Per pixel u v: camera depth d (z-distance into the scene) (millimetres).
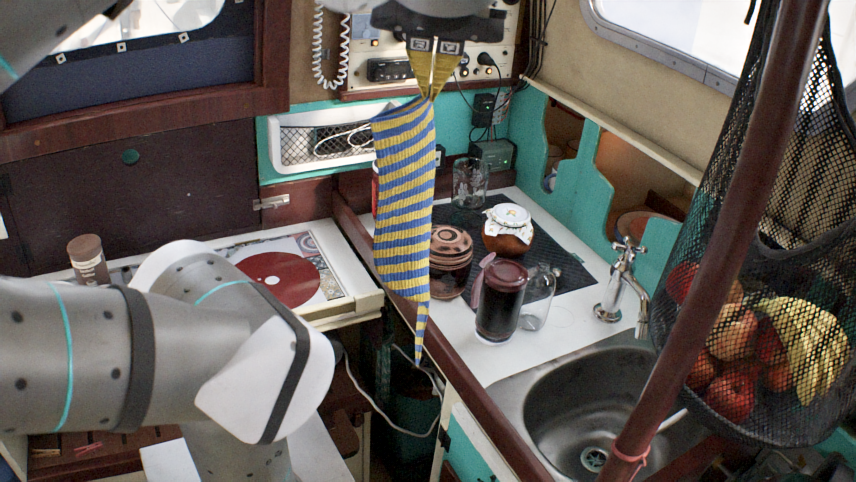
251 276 1138
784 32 322
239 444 545
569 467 935
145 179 1080
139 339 339
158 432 1111
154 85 1037
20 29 217
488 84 1345
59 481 963
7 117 902
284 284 1127
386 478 1676
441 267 1031
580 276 1172
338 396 1267
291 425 477
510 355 967
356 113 1245
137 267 1126
